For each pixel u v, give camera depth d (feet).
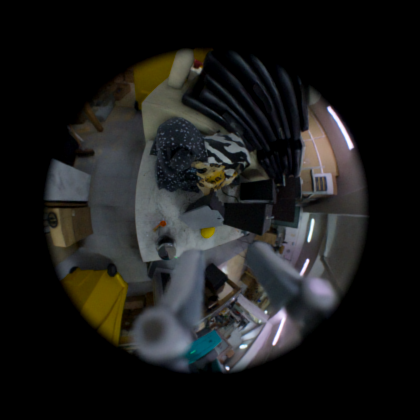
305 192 2.844
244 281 8.729
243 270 9.808
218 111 0.559
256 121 0.632
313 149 2.178
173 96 0.355
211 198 0.819
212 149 0.591
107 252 1.702
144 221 0.888
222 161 0.639
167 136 0.408
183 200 1.196
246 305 6.639
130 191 2.344
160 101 0.316
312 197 3.237
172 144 0.422
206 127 0.687
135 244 2.553
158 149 0.495
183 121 0.419
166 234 1.080
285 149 0.964
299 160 0.876
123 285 1.708
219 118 0.664
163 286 1.812
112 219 1.944
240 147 0.563
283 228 12.372
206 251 4.910
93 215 1.376
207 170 0.825
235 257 7.350
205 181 0.849
